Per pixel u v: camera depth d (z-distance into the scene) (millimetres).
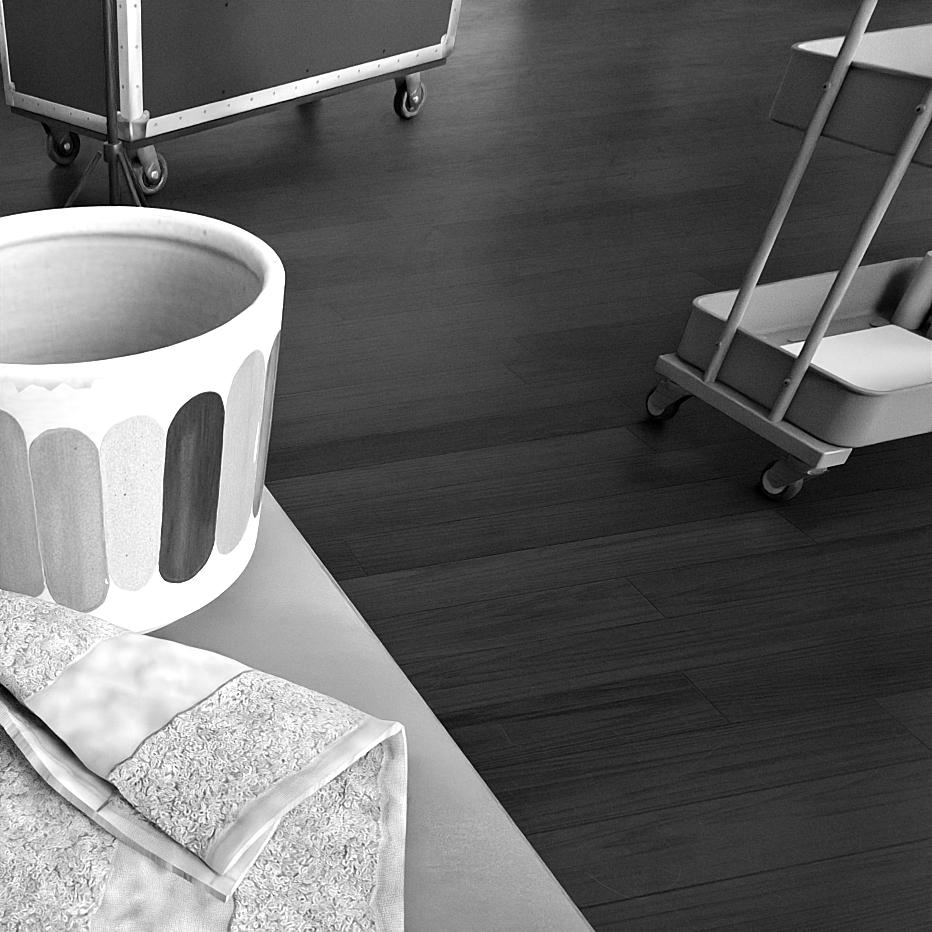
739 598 1113
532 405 1480
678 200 2108
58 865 297
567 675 1039
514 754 961
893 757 926
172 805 295
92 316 429
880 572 1130
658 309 1704
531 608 1125
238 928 276
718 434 1381
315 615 387
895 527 1192
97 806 305
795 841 863
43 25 2282
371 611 1141
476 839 299
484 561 1198
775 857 852
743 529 1210
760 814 887
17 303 419
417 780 318
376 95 2987
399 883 284
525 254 1937
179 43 2130
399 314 1764
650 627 1087
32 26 2320
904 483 1260
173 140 2761
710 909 818
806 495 1255
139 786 302
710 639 1065
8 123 3047
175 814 293
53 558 339
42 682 324
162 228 392
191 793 296
